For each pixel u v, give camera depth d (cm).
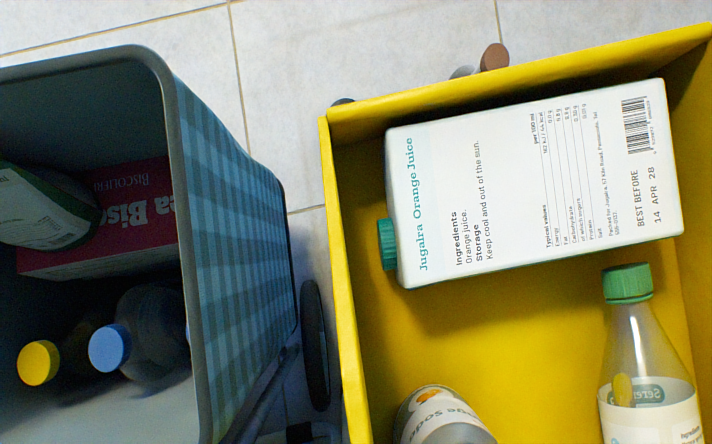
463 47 93.0
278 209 70.3
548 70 33.7
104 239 50.6
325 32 93.0
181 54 92.9
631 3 93.3
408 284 34.7
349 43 93.0
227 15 93.1
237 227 42.7
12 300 52.2
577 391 40.7
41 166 45.3
